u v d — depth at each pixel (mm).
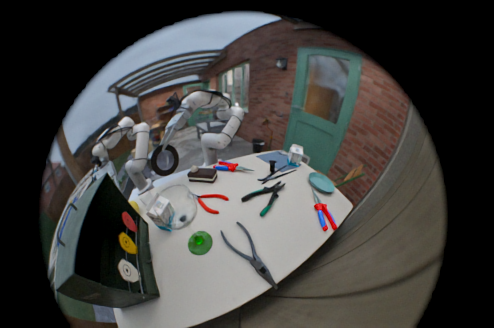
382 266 59
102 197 170
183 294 231
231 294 241
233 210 385
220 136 476
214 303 226
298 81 785
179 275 258
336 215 385
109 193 182
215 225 350
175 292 231
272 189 434
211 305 223
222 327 264
